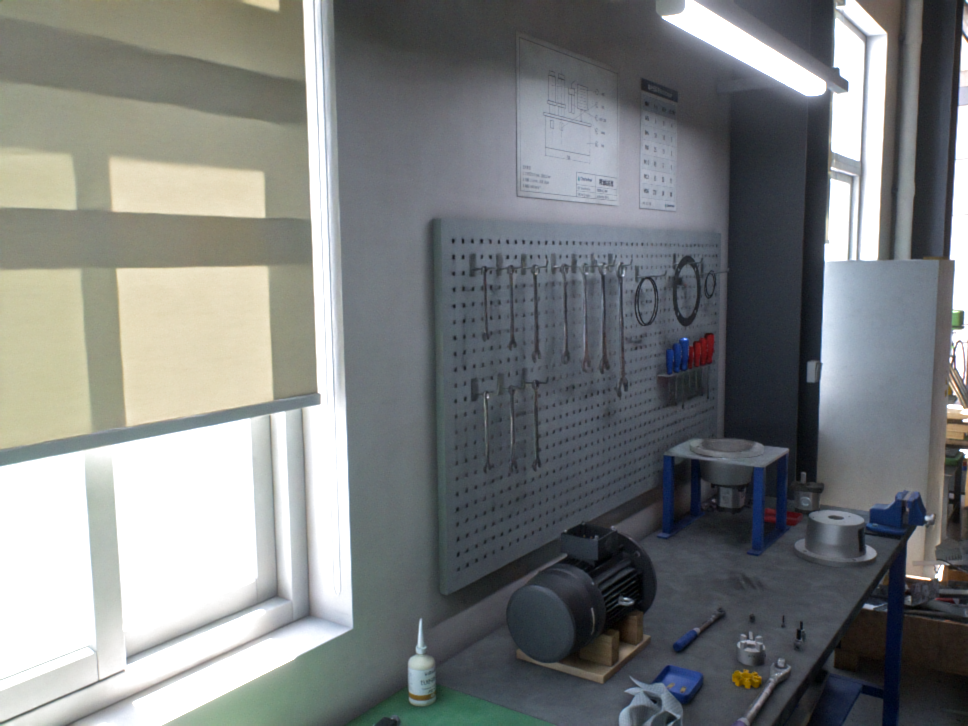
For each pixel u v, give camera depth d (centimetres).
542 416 240.9
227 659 172.6
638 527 303.5
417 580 203.8
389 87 185.5
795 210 341.9
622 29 270.9
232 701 160.9
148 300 146.9
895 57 607.3
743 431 363.5
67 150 134.0
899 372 432.5
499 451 224.3
